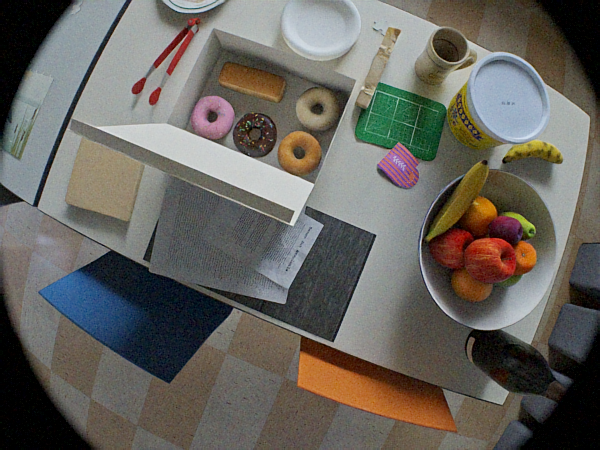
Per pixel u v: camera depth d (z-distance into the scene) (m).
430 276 0.508
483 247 0.420
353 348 0.550
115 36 0.573
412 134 0.563
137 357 0.493
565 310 1.247
